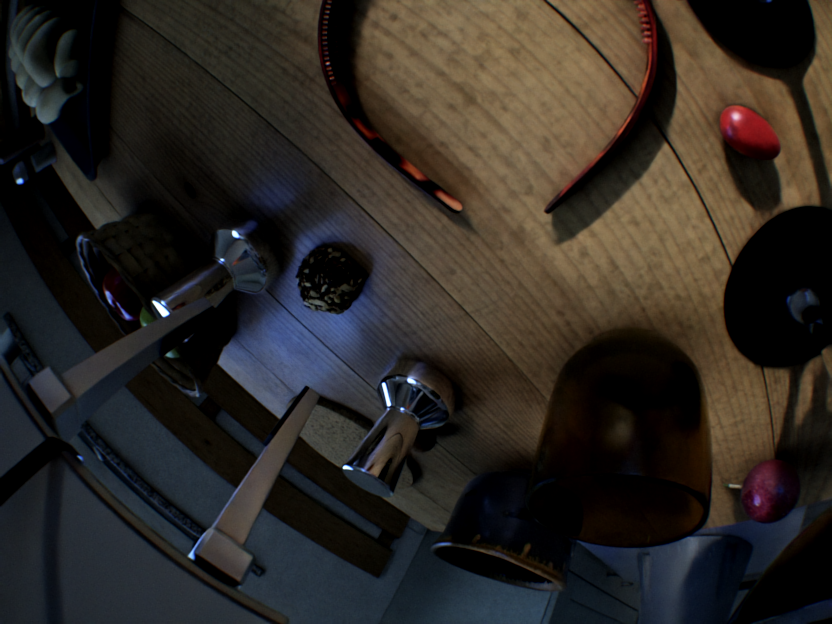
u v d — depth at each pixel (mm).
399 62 111
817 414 106
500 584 729
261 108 149
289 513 857
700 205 96
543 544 205
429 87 115
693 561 358
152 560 55
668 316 134
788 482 115
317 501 949
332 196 174
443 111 120
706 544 358
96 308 702
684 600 328
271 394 423
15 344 582
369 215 174
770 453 142
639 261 125
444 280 182
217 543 76
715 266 107
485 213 145
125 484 721
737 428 147
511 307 174
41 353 586
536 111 105
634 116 83
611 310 147
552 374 192
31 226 587
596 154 106
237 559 77
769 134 56
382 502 1030
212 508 769
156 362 370
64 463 52
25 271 583
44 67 108
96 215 346
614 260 131
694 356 138
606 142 101
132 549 53
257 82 138
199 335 276
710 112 72
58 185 663
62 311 654
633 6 60
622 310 144
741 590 1643
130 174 241
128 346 96
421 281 189
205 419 815
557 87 95
